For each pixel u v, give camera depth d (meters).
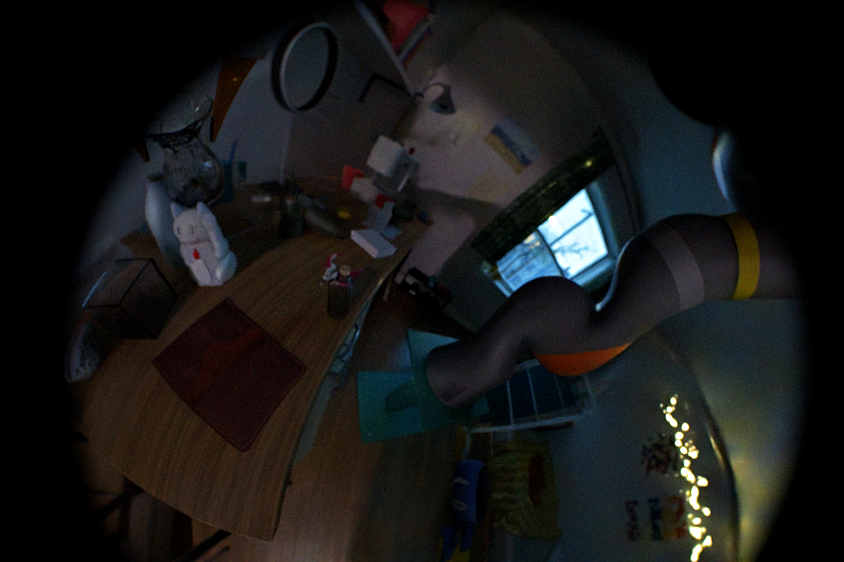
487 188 0.731
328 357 0.201
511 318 0.281
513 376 1.334
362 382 0.898
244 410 0.105
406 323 1.360
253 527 0.060
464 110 0.304
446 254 1.235
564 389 0.901
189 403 0.060
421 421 0.381
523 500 0.812
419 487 0.829
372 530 0.554
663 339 0.851
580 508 1.011
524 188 0.674
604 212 0.608
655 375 0.889
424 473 0.895
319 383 0.182
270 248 0.177
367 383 0.916
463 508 0.759
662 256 0.063
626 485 0.762
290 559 0.260
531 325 0.256
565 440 1.570
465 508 0.754
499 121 0.332
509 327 0.290
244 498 0.069
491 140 0.448
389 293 1.379
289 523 0.356
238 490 0.069
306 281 0.214
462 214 0.924
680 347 0.633
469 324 1.952
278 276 0.180
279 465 0.111
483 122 0.356
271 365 0.142
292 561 0.259
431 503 0.817
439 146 0.520
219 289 0.107
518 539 0.669
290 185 0.166
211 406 0.078
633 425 0.961
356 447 0.730
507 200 0.776
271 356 0.145
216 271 0.090
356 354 0.955
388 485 0.732
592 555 0.594
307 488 0.489
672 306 0.076
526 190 0.652
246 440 0.096
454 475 1.017
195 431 0.057
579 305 0.192
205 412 0.072
